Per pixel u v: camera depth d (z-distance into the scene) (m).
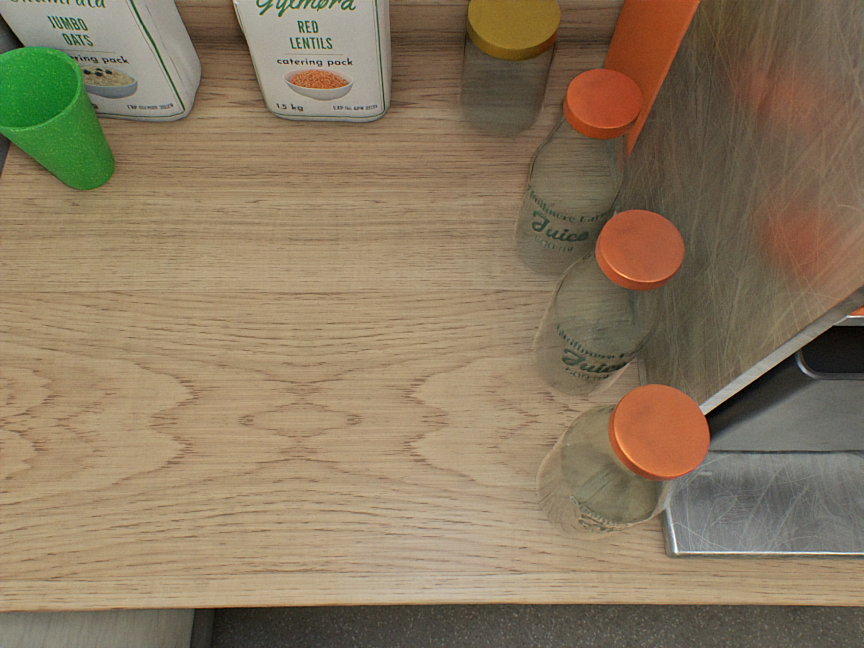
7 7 0.532
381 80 0.603
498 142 0.644
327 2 0.524
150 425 0.529
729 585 0.485
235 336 0.560
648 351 0.523
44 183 0.619
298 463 0.517
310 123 0.651
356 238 0.599
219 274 0.583
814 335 0.321
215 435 0.526
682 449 0.339
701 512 0.488
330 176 0.626
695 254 0.434
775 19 0.339
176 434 0.526
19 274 0.581
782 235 0.331
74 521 0.499
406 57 0.686
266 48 0.564
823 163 0.298
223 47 0.688
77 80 0.554
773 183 0.339
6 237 0.596
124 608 0.478
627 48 0.578
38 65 0.556
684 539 0.480
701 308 0.425
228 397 0.538
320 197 0.617
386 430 0.528
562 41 0.696
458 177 0.627
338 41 0.556
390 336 0.561
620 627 1.296
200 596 0.479
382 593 0.481
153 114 0.633
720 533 0.482
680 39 0.464
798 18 0.319
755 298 0.357
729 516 0.487
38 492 0.507
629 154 0.576
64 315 0.566
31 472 0.513
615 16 0.668
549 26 0.558
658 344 0.501
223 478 0.512
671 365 0.476
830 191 0.293
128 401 0.536
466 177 0.627
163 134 0.643
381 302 0.574
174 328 0.562
